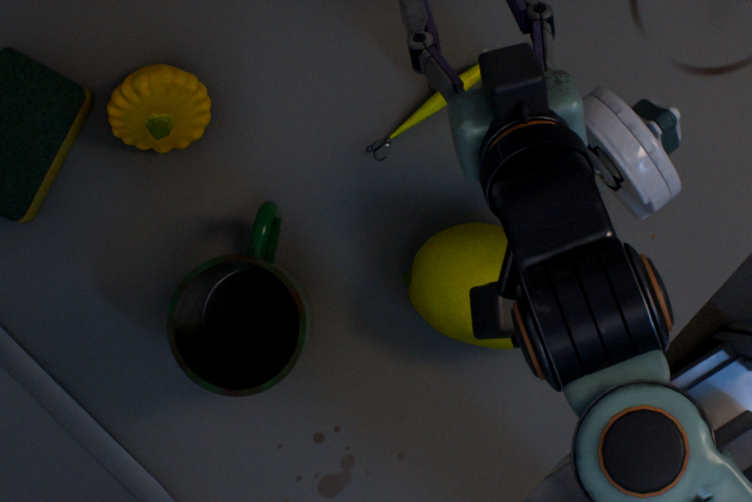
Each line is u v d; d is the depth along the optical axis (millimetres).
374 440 885
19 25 901
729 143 884
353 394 887
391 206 890
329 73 893
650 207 709
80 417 888
